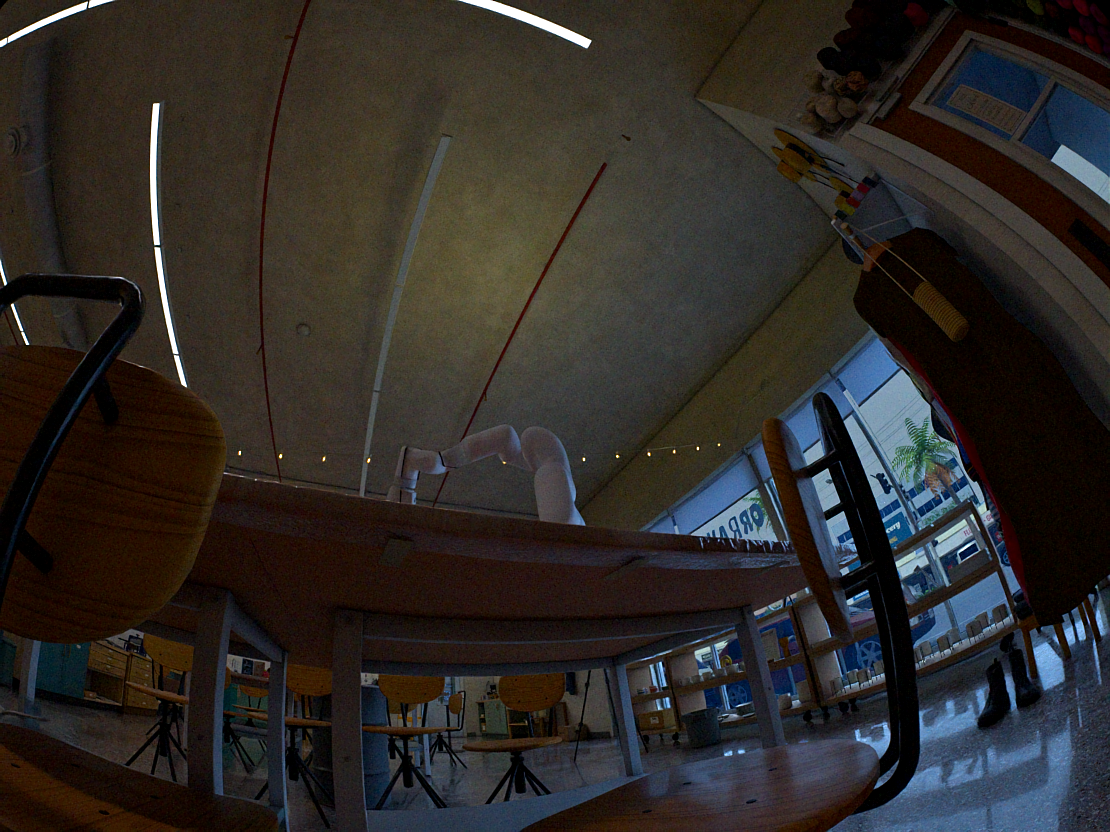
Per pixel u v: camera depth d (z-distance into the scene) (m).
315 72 1.477
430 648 0.865
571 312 3.536
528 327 3.624
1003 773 0.302
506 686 1.813
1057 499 0.472
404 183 2.343
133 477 0.169
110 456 0.160
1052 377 0.500
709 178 2.504
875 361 2.521
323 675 1.722
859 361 2.664
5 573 0.063
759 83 1.394
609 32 1.565
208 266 2.394
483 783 2.301
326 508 0.313
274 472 4.880
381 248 2.742
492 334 3.638
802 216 2.733
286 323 3.099
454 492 5.828
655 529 4.827
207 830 0.158
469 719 7.961
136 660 2.585
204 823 0.169
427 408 4.332
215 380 3.402
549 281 3.240
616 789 0.463
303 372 3.609
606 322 3.669
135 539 0.157
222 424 3.949
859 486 0.300
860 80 0.762
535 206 2.659
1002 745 0.405
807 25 0.981
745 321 3.762
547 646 0.967
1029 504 0.559
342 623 0.529
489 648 0.912
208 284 2.527
